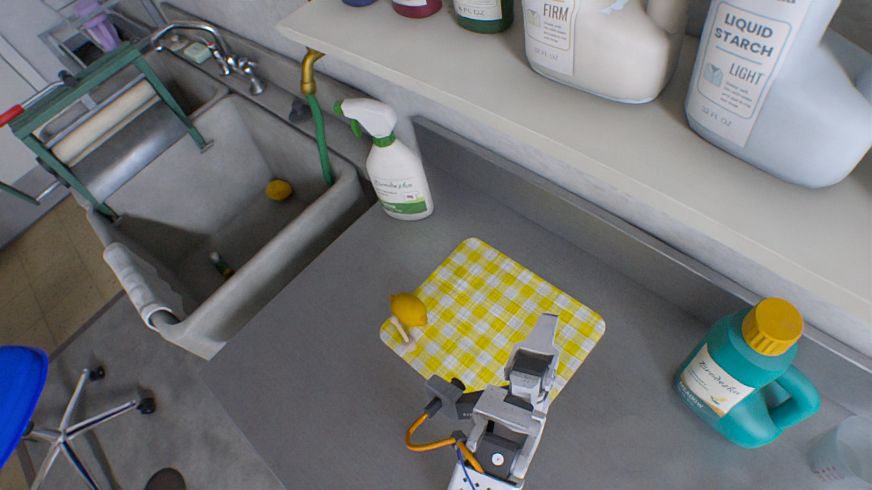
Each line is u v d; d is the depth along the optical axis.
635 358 0.680
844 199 0.290
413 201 0.849
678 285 0.670
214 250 1.426
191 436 1.672
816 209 0.290
